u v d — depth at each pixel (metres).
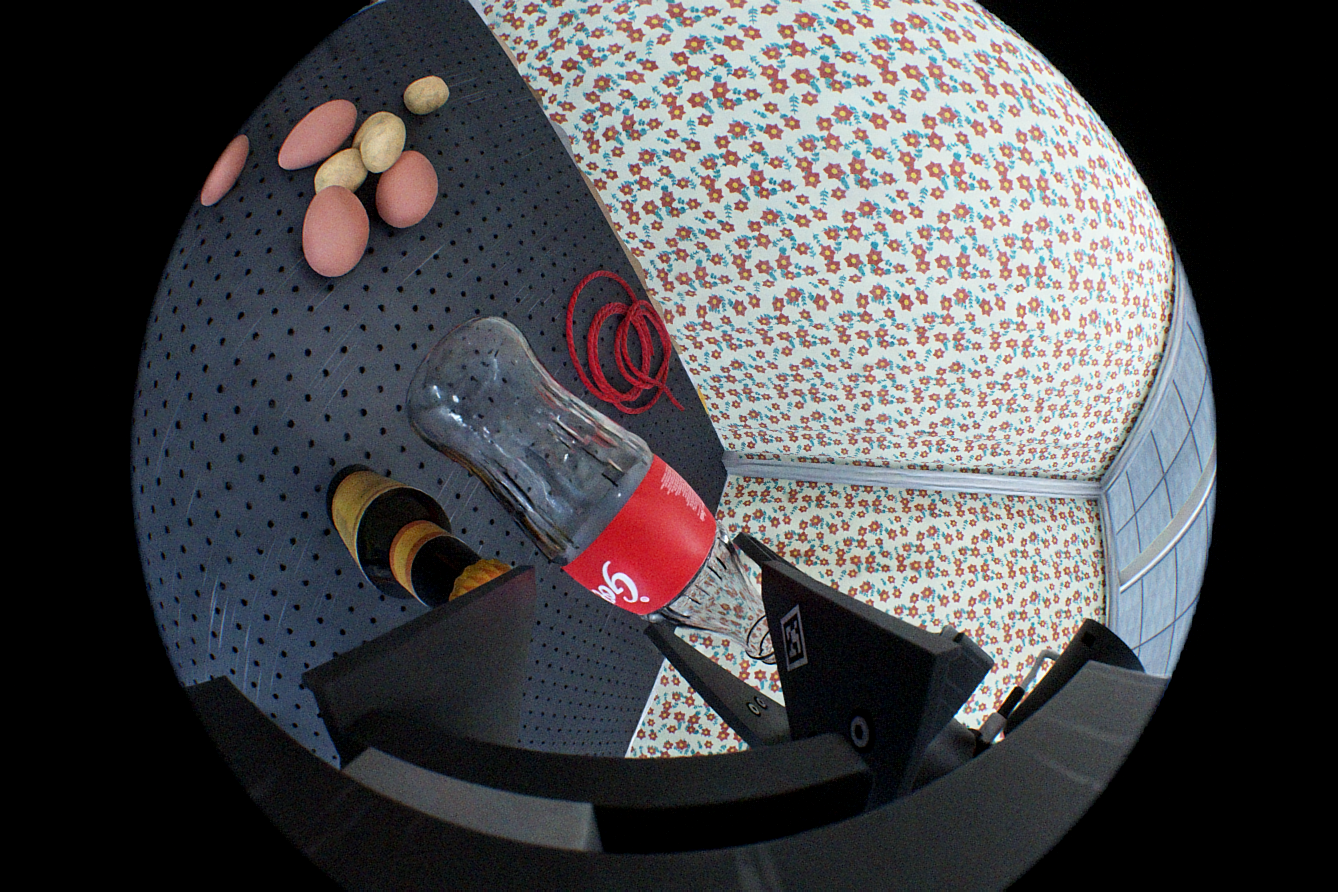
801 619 0.071
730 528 0.825
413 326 0.264
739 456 0.904
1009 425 0.477
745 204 0.398
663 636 0.126
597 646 0.510
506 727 0.060
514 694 0.069
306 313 0.170
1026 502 0.537
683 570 0.113
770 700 0.144
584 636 0.485
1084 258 0.198
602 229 0.464
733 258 0.482
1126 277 0.149
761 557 0.125
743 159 0.348
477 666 0.055
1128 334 0.198
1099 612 0.310
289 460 0.172
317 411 0.193
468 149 0.259
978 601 0.497
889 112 0.223
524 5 0.161
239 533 0.129
